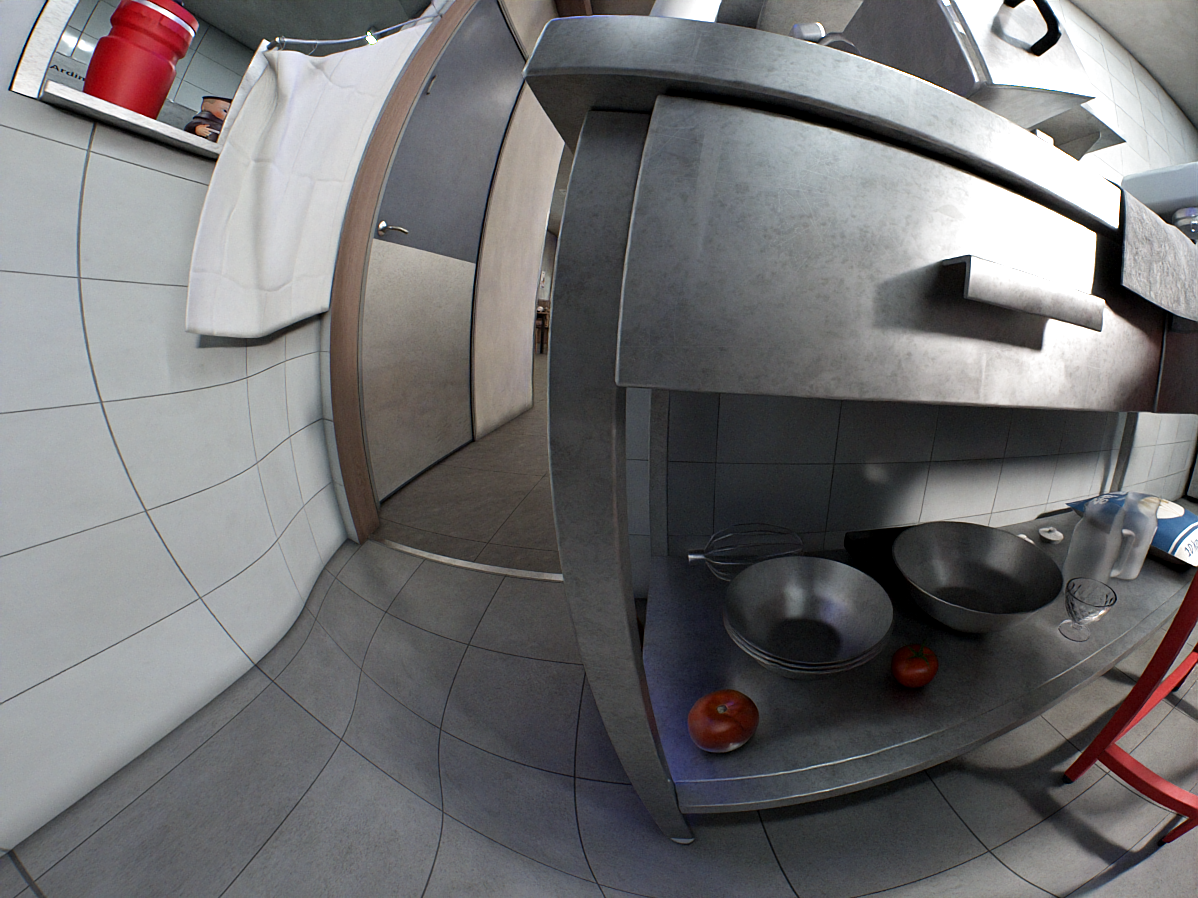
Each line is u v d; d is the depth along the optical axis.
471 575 0.731
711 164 0.165
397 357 0.947
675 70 0.141
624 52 0.130
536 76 0.121
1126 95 1.248
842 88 0.167
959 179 0.209
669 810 0.245
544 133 1.898
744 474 0.925
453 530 0.881
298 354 0.301
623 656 0.212
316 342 0.416
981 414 1.137
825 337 0.197
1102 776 0.347
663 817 0.245
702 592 0.692
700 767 0.320
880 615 0.562
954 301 0.219
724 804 0.269
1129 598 0.695
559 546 0.191
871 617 0.577
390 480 0.874
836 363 0.201
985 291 0.194
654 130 0.154
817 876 0.232
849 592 0.639
